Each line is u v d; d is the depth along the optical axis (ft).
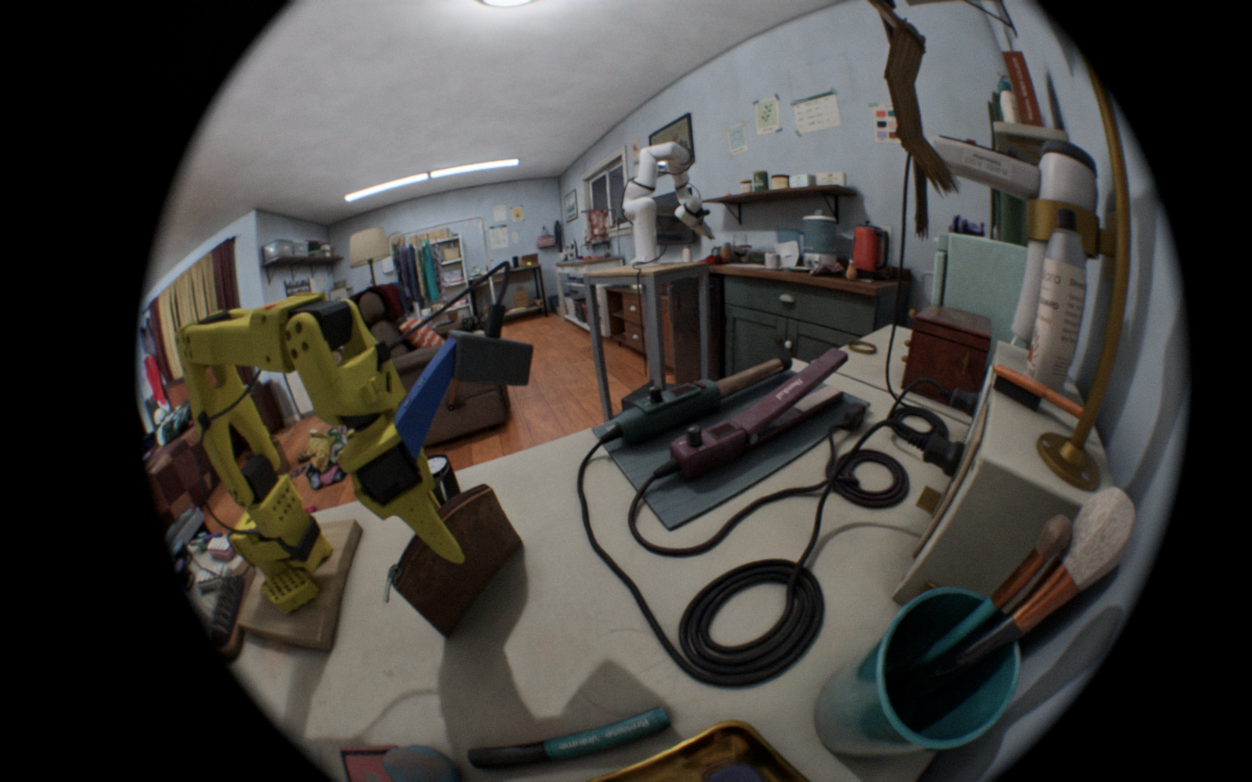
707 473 1.044
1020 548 0.244
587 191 12.885
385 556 0.640
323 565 0.467
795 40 3.266
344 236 9.794
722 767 0.185
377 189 7.947
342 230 9.606
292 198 4.502
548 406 6.888
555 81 5.348
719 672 0.435
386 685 0.273
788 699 0.357
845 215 4.233
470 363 0.446
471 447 5.407
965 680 0.166
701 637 0.522
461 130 6.564
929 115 2.331
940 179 0.385
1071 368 0.559
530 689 0.391
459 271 14.048
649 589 0.660
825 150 4.027
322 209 6.900
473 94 4.822
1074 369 0.525
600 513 0.913
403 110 4.124
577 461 1.162
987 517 0.316
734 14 3.136
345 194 6.961
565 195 15.246
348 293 10.702
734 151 5.634
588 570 0.715
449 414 5.053
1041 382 0.426
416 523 0.424
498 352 0.479
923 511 0.722
